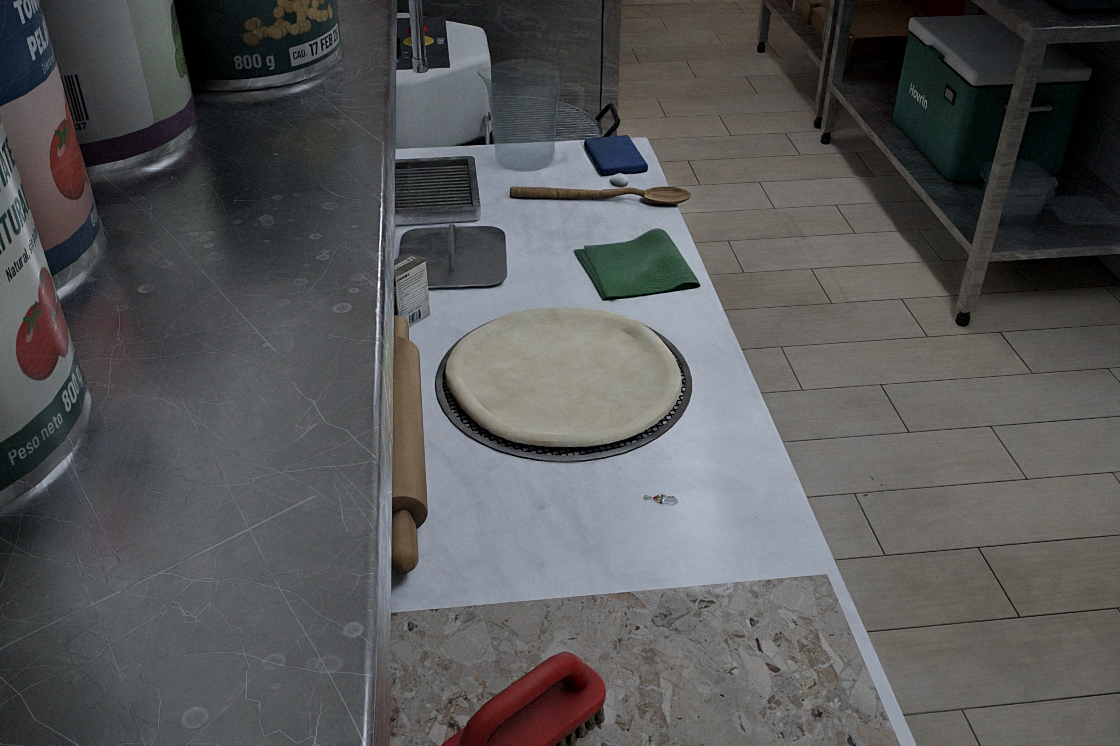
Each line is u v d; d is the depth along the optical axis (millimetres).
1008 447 2646
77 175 400
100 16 439
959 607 2232
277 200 452
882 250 3426
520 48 2561
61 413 315
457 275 1584
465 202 1754
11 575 281
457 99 2074
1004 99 3132
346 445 324
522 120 2451
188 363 357
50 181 381
